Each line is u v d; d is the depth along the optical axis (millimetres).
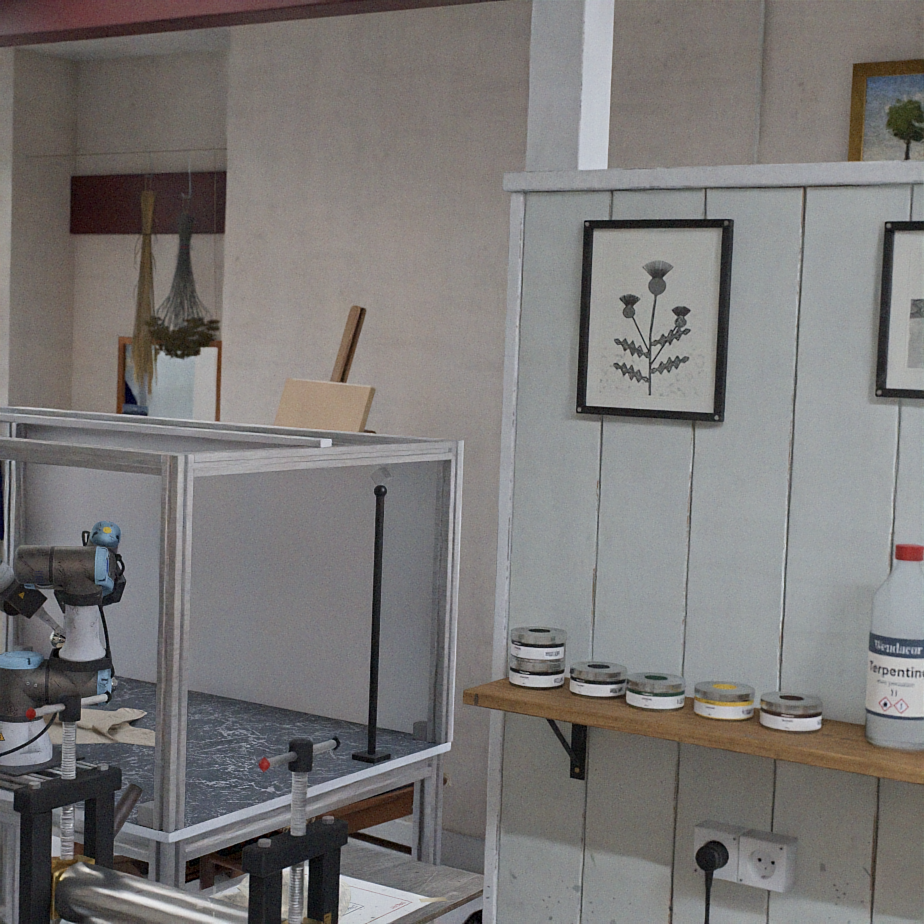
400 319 5655
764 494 2218
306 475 3878
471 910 5189
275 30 5899
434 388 5590
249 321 6016
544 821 2424
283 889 2615
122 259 6870
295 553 3905
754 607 2232
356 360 5762
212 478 4040
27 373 6843
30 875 2441
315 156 5825
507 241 5412
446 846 5617
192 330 6339
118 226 6828
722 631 2259
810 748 2012
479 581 5522
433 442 3539
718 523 2256
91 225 6911
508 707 2238
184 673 2932
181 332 6215
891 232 2096
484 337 5474
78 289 7015
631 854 2348
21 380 6819
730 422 2240
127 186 6792
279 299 5937
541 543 2408
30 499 4398
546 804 2421
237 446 3992
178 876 2973
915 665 2000
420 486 3700
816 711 2088
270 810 3178
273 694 3959
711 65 4999
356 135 5725
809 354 2176
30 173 6782
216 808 3091
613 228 2314
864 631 2150
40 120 6807
